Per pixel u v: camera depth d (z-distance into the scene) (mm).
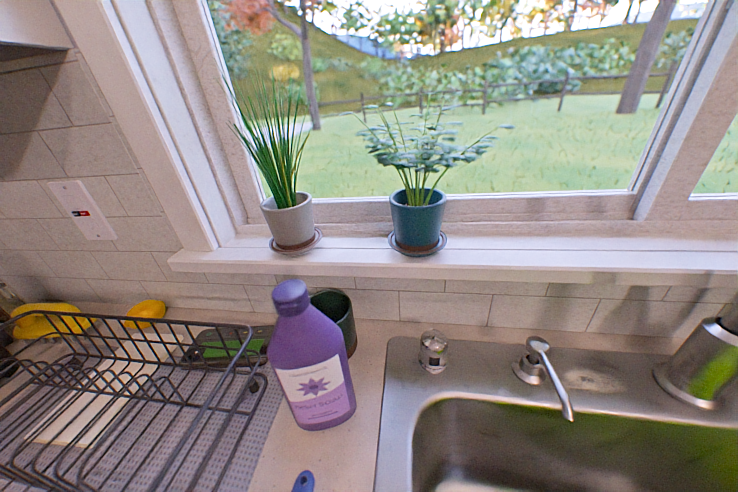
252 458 318
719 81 290
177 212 427
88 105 367
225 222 481
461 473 442
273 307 524
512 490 425
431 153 263
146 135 366
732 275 303
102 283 579
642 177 382
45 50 346
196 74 407
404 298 454
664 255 336
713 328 293
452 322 464
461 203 443
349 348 409
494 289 413
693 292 360
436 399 360
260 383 403
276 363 270
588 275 333
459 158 284
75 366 358
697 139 320
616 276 328
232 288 515
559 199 414
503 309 430
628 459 358
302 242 406
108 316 388
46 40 310
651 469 360
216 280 511
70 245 530
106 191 442
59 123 390
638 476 371
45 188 462
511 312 430
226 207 483
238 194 505
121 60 319
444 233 436
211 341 470
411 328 468
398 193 386
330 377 291
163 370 439
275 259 419
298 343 260
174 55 370
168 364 422
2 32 277
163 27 353
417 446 354
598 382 356
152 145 372
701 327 303
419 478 384
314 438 333
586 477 394
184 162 397
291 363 267
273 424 352
